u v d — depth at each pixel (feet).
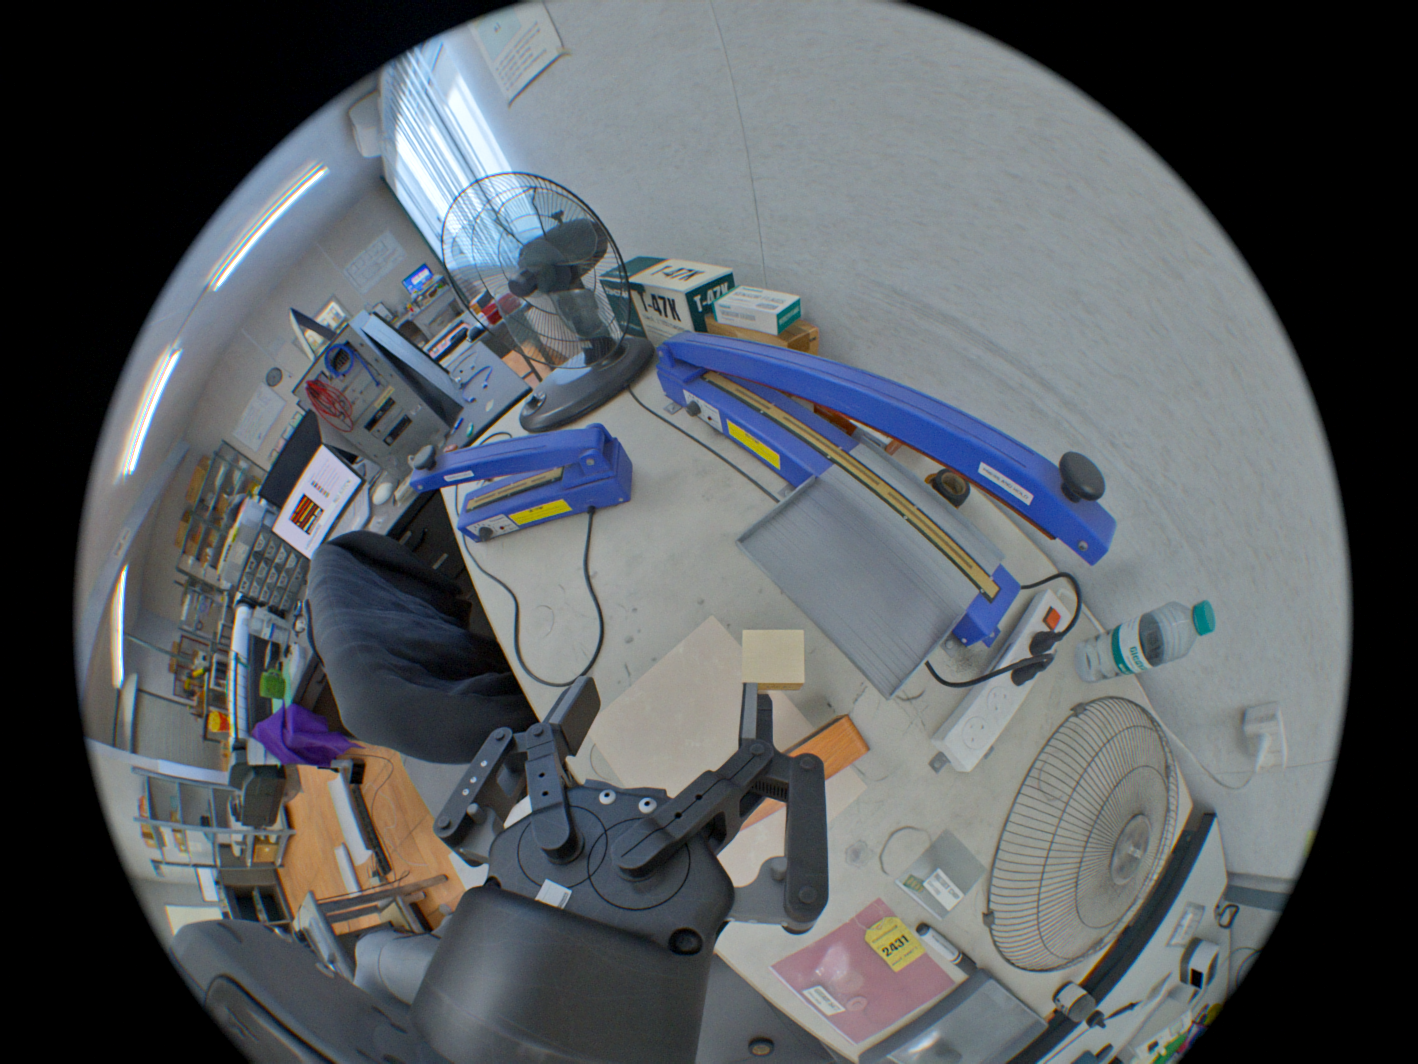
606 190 1.403
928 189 0.507
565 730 0.489
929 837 1.057
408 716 1.221
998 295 0.698
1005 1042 0.512
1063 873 0.826
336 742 2.398
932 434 0.795
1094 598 1.173
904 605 1.113
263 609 2.175
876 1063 0.684
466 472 1.351
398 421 1.943
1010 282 0.614
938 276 0.830
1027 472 0.613
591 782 0.390
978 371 1.050
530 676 1.519
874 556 1.180
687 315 1.598
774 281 1.490
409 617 1.634
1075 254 0.317
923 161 0.404
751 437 1.500
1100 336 0.467
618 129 0.779
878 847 1.089
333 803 4.186
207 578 6.080
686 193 1.177
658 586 1.547
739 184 0.965
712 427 1.768
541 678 1.526
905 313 1.110
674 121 0.654
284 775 2.247
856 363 1.601
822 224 0.963
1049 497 0.587
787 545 1.249
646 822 0.313
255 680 2.436
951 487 1.427
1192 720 0.673
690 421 1.810
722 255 1.536
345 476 2.336
